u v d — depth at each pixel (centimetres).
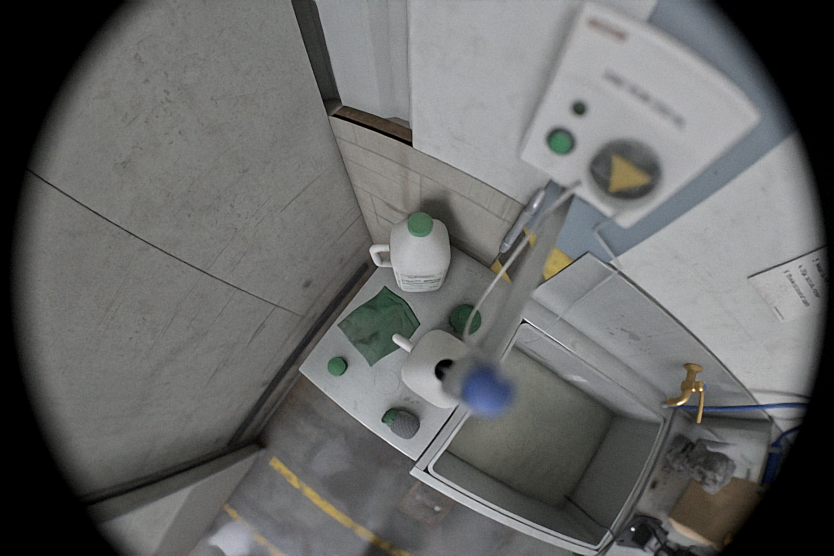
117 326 31.2
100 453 28.7
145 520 38.9
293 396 138.7
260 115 40.2
